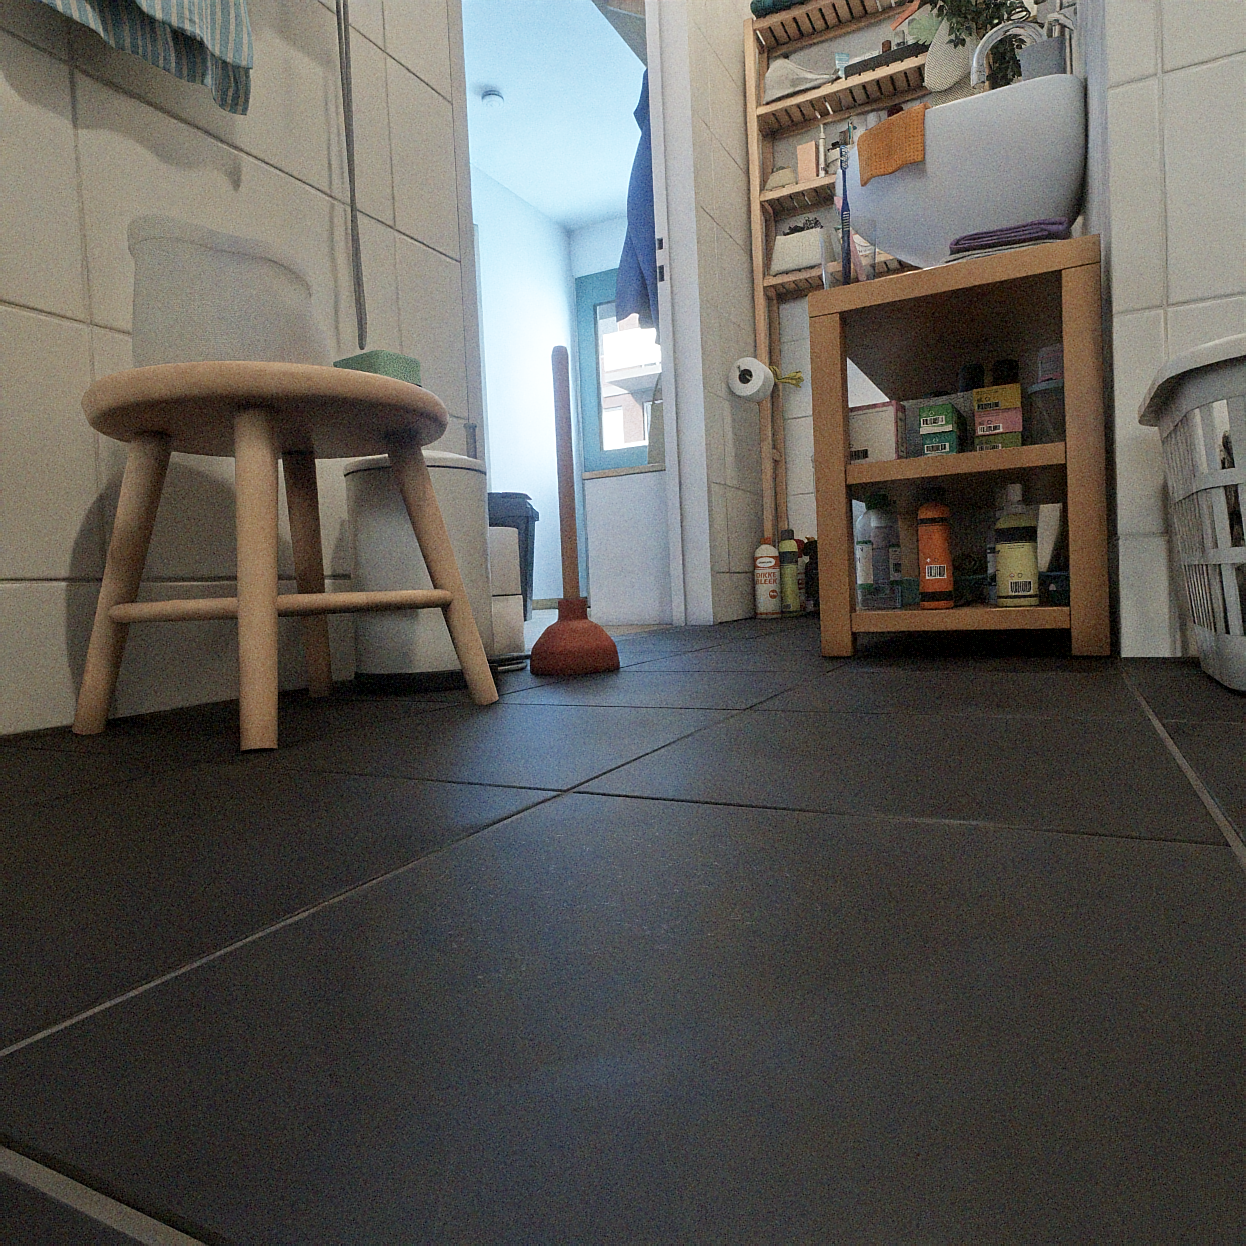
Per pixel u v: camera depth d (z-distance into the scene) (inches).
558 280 227.33
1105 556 39.24
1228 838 13.14
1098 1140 6.29
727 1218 5.69
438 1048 8.01
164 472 30.71
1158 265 36.37
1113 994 8.43
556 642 43.55
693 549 90.66
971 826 14.38
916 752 20.38
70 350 31.63
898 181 57.87
